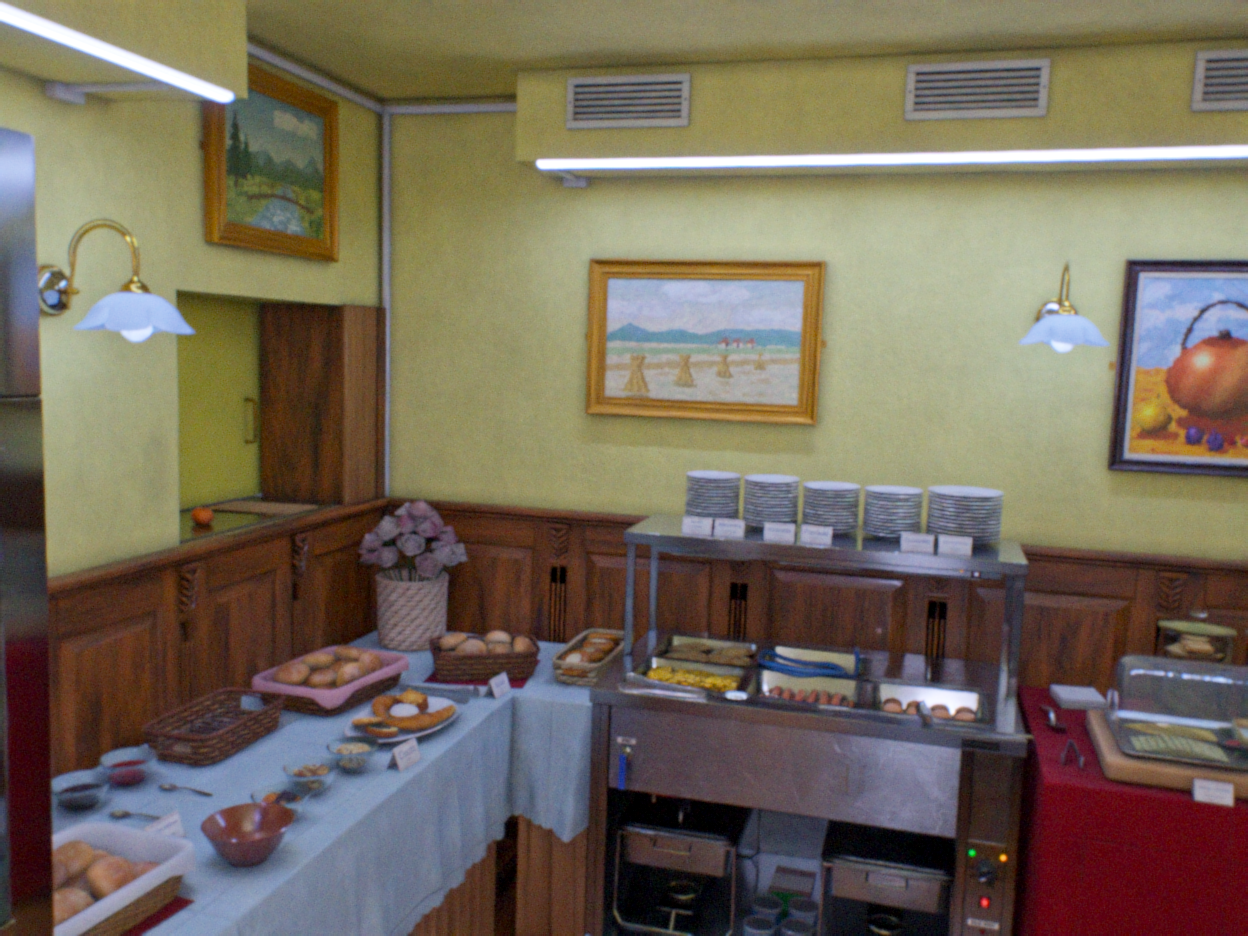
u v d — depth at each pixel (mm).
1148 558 3147
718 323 3454
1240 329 3070
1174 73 2777
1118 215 3133
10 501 1376
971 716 2841
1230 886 2399
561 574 3672
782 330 3402
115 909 1770
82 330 2470
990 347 3260
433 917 2760
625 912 3115
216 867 2053
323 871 2138
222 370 3451
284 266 3211
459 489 3775
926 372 3317
